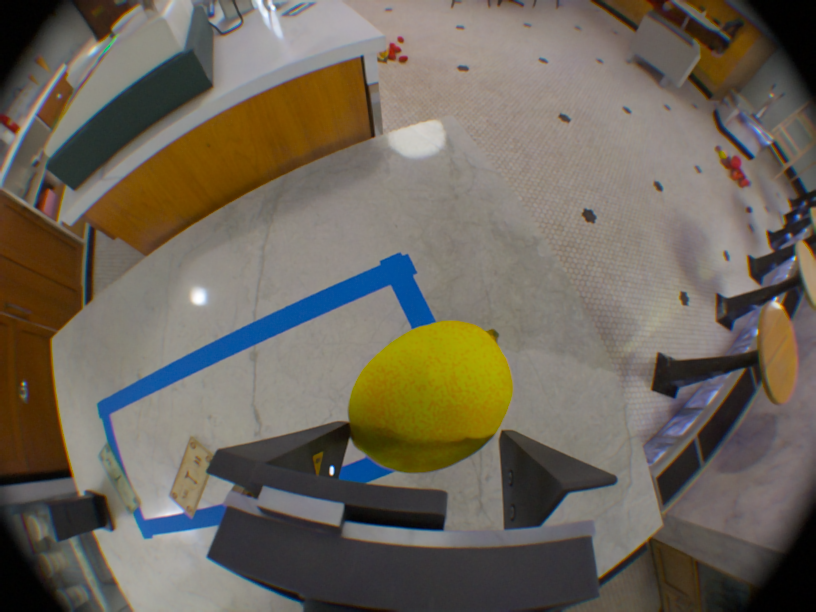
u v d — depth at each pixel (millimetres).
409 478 435
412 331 165
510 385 155
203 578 363
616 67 1814
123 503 395
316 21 478
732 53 1215
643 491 403
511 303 504
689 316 1222
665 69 1586
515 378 472
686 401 1105
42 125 805
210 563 376
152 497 407
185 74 357
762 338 503
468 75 1655
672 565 675
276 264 528
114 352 486
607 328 1220
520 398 464
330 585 51
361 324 498
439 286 513
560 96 1622
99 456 417
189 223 668
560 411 455
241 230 549
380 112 651
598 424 446
